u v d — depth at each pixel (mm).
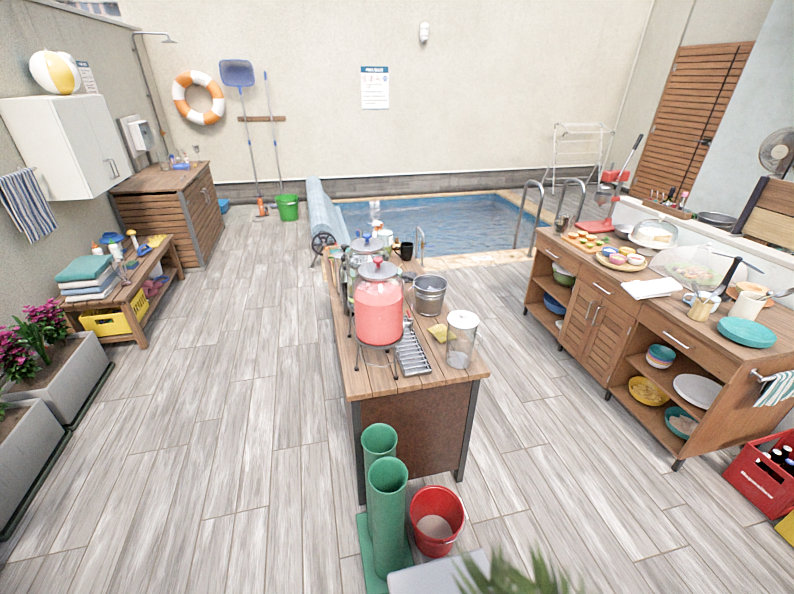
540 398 2301
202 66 4646
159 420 2129
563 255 2467
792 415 1828
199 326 2926
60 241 2544
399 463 1200
